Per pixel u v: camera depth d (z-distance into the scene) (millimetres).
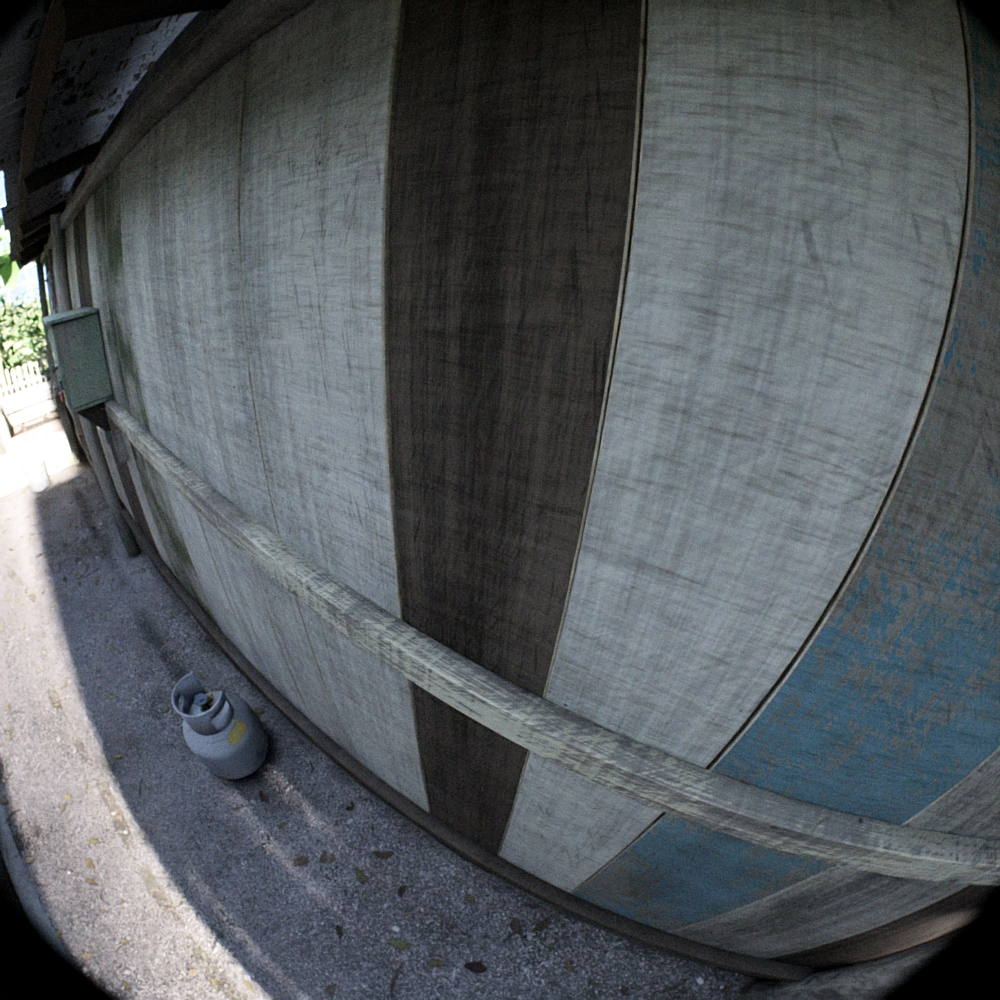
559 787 624
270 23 351
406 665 610
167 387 934
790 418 276
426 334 428
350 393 522
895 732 284
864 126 169
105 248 1032
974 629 220
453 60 294
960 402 197
